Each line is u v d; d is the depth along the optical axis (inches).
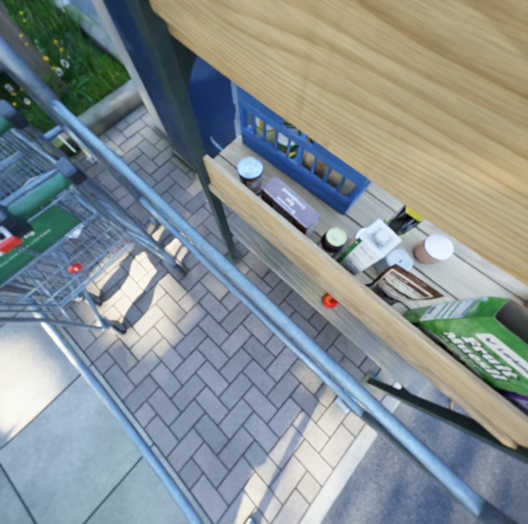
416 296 21.64
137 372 55.82
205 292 60.92
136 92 75.81
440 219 12.48
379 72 8.84
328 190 28.80
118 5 39.20
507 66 6.76
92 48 77.13
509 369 17.97
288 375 55.13
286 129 26.17
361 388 23.00
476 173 9.00
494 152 8.22
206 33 13.57
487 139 8.10
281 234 27.57
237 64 13.48
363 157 11.90
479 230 10.47
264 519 48.05
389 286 22.90
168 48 17.66
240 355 56.54
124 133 75.66
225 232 47.13
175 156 72.94
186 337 57.88
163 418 53.08
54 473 50.83
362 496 48.80
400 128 9.68
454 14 6.76
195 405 53.68
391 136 10.16
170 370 56.02
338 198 28.63
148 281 61.95
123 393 54.64
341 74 9.82
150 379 55.34
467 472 49.83
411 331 22.01
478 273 28.28
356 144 11.64
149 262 63.40
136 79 59.83
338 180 28.56
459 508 48.30
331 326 58.09
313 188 30.56
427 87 8.20
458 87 7.69
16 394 55.08
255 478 49.81
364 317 27.03
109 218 40.74
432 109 8.52
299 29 9.80
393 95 9.04
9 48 28.39
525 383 17.81
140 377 55.51
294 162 29.54
